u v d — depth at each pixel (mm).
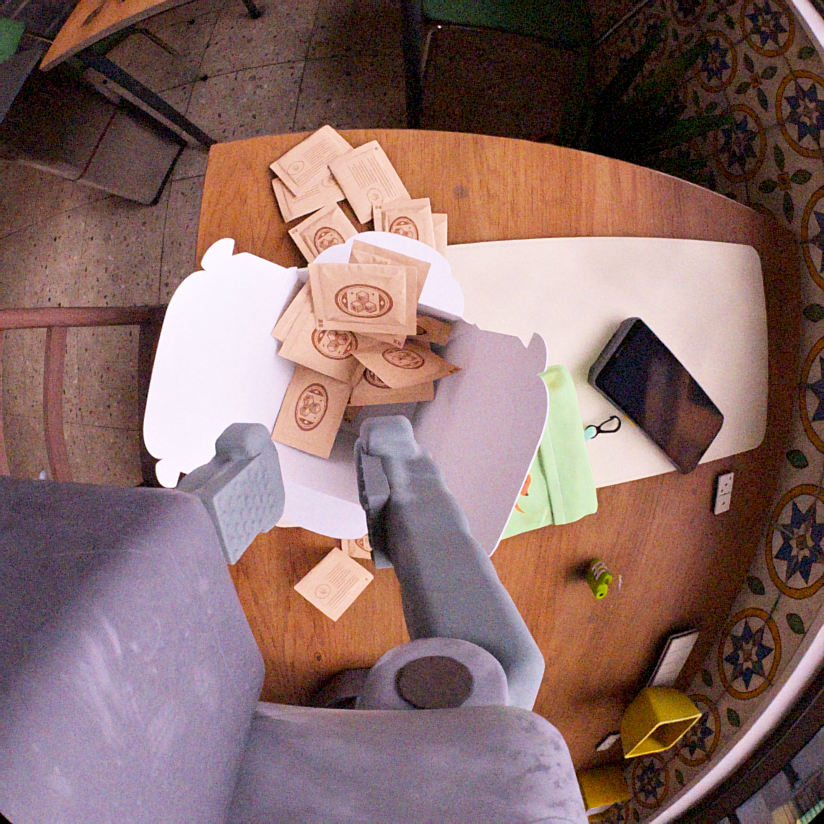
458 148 318
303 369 313
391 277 236
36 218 1002
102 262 1048
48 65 267
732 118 331
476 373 242
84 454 1180
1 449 356
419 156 320
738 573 400
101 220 1018
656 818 325
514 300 340
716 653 448
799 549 334
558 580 396
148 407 162
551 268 333
